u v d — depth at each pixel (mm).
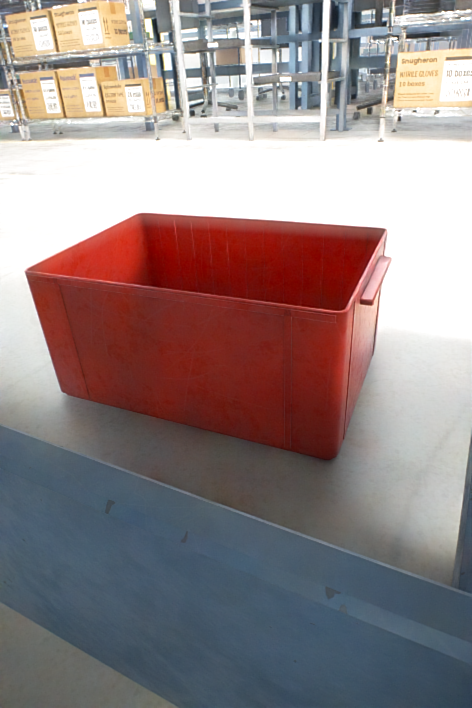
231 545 130
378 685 124
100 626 200
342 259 716
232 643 151
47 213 1660
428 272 1021
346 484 534
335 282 740
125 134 3539
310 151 2402
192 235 802
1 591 243
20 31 3214
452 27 2498
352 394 592
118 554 156
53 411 682
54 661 390
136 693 366
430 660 109
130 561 155
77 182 2096
